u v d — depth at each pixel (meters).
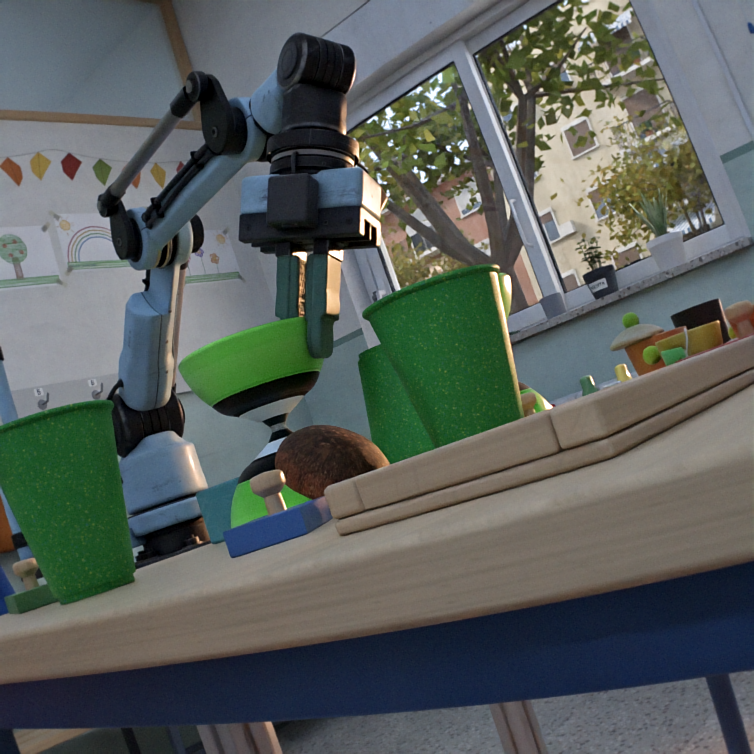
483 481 0.267
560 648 0.260
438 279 0.486
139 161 0.832
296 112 0.654
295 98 0.656
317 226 0.641
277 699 0.345
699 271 2.441
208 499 0.735
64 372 2.732
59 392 2.677
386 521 0.294
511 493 0.246
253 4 3.361
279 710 0.345
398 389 0.675
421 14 2.896
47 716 0.477
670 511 0.178
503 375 0.499
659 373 0.279
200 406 3.085
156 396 1.043
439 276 0.485
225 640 0.276
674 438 0.234
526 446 0.256
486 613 0.213
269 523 0.407
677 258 2.470
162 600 0.297
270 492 0.439
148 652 0.305
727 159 2.343
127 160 3.179
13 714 0.507
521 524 0.202
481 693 0.281
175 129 3.402
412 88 3.085
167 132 0.784
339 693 0.322
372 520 0.297
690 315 0.847
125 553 0.503
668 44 2.486
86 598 0.481
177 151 3.375
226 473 3.076
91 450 0.495
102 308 2.910
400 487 0.288
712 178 2.514
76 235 2.918
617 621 0.247
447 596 0.218
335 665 0.321
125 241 0.922
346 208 0.635
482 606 0.212
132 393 1.034
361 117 3.238
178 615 0.290
